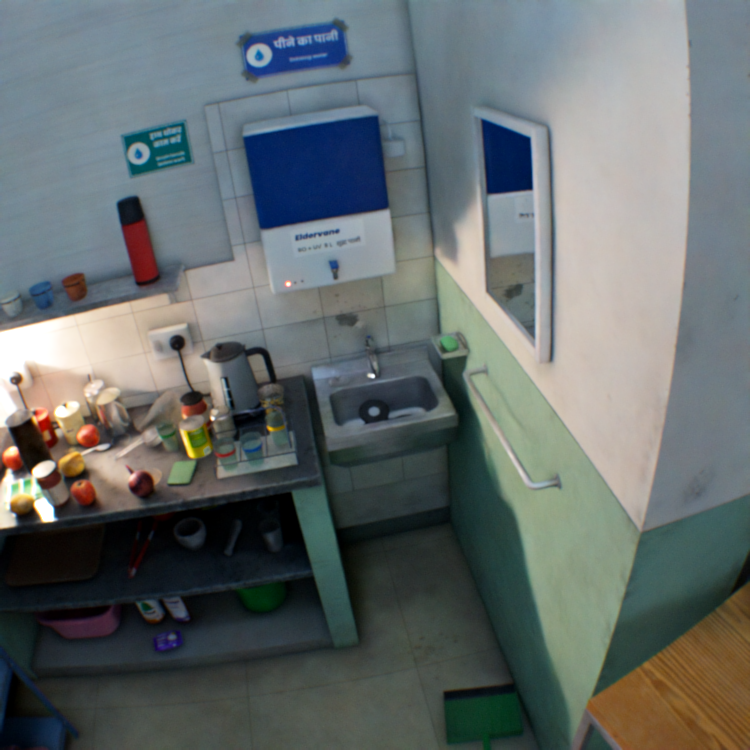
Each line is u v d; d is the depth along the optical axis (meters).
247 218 1.854
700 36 0.540
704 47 0.547
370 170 1.645
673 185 0.665
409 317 2.116
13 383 1.911
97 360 1.998
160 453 1.858
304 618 2.211
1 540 2.123
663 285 0.745
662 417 0.809
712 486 0.905
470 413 1.949
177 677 2.080
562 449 1.219
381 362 2.169
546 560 1.426
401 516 2.586
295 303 2.023
